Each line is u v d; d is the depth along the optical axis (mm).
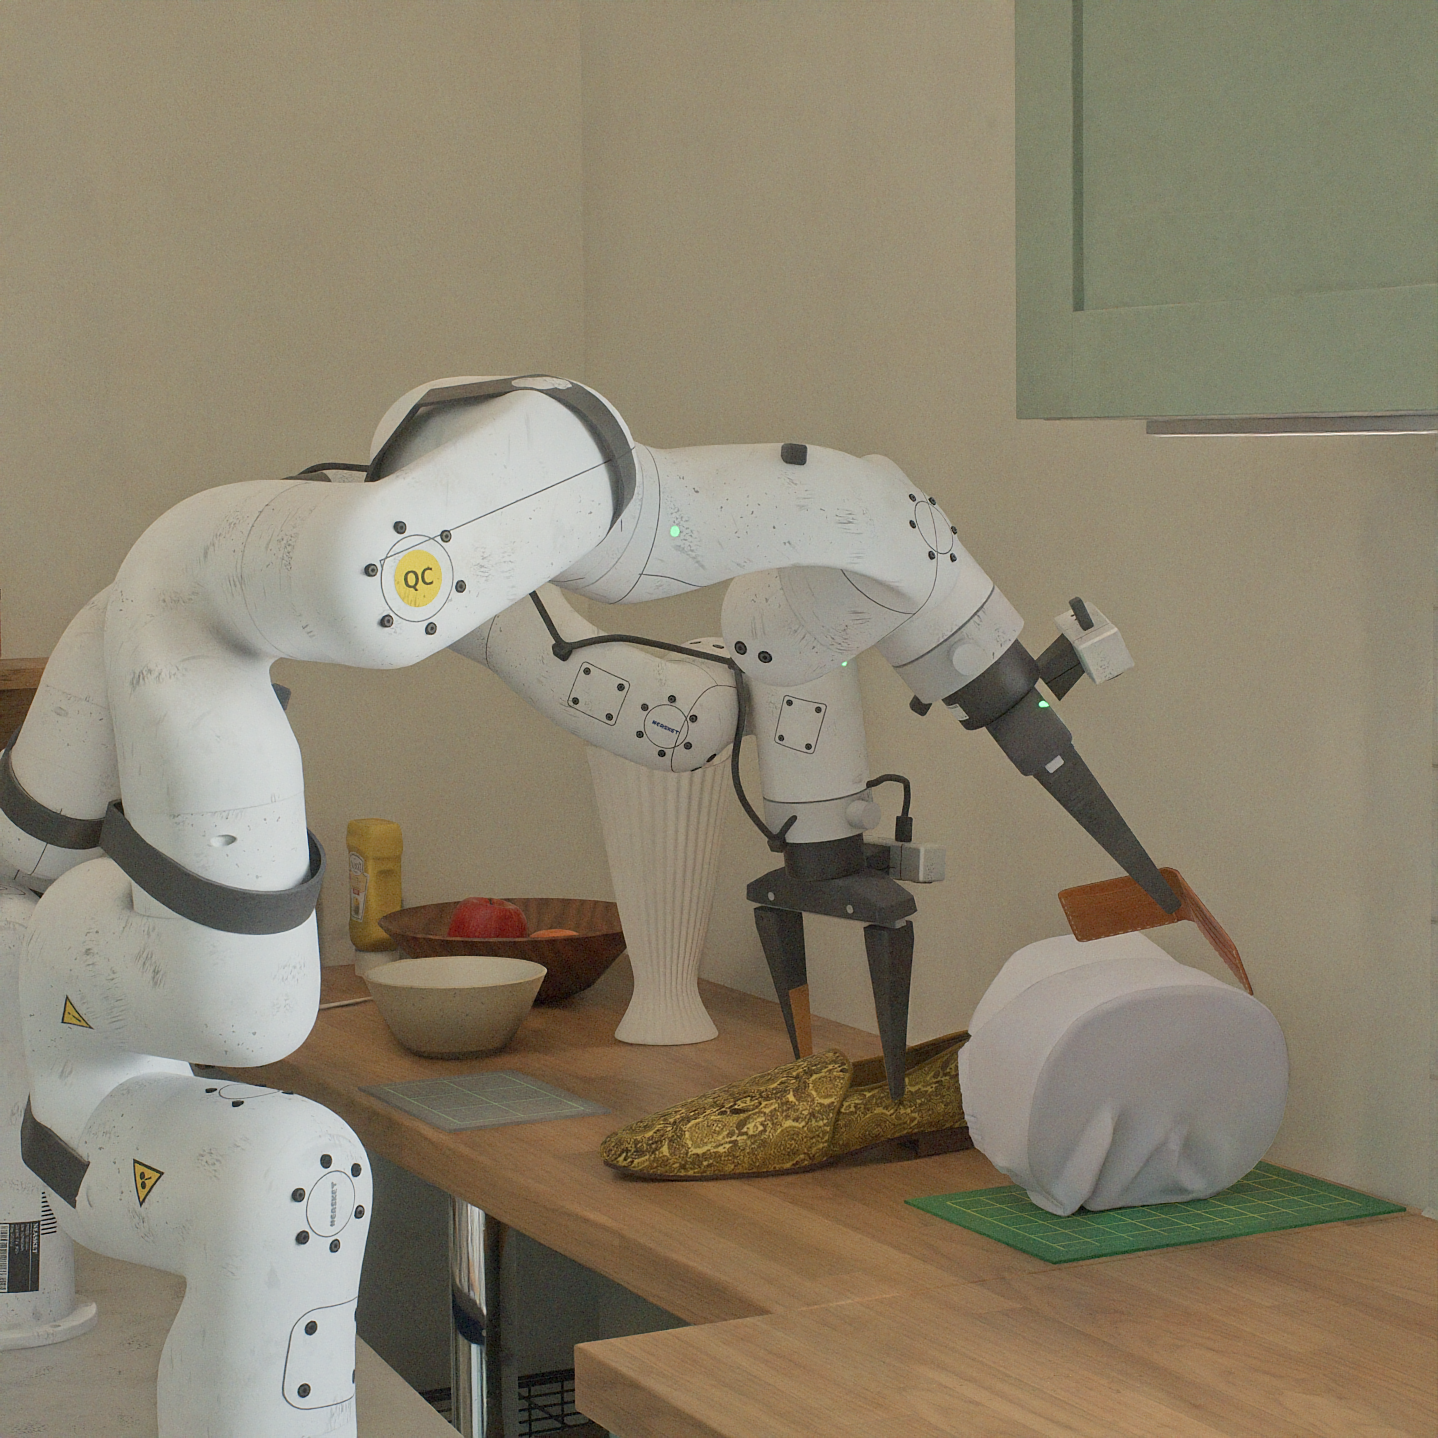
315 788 3046
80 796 2200
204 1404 1487
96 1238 1540
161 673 1461
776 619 1719
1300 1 1605
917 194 2557
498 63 3078
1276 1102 2057
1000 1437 1589
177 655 1469
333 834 3058
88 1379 2125
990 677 1797
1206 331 1677
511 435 1470
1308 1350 1734
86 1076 1546
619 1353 1744
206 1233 1473
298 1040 1494
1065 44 1782
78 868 1544
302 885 1470
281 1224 1471
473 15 3062
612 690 2114
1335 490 2099
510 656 2159
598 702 2118
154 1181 1496
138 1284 2366
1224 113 1666
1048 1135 1996
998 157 2447
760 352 2811
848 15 2642
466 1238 2335
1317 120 1597
